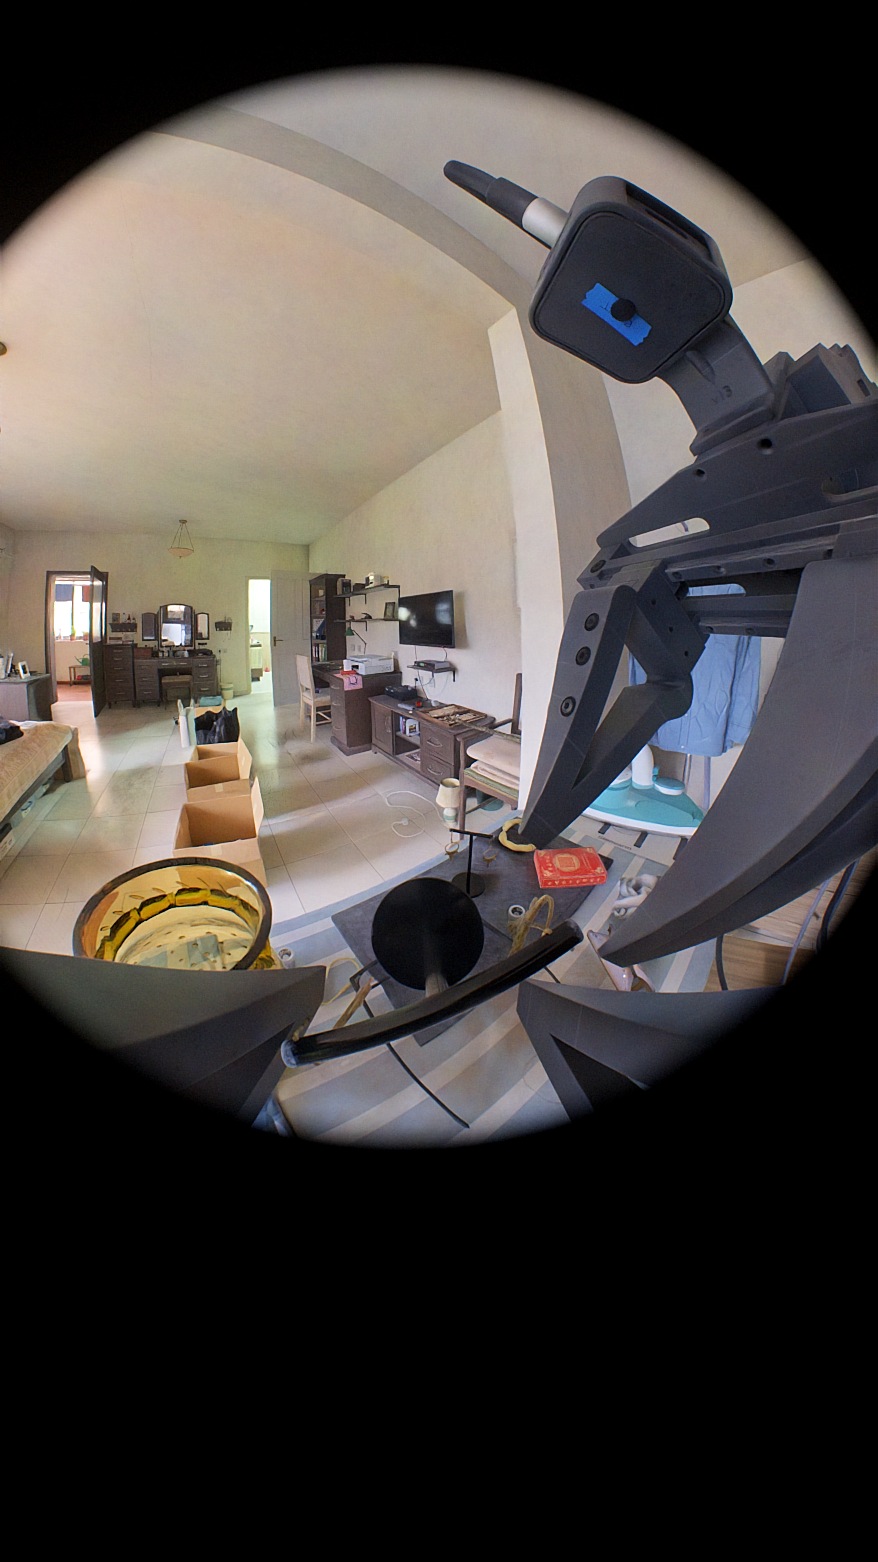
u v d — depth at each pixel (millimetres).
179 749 2612
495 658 2169
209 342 1274
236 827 1440
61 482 2267
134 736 2762
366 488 3506
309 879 1214
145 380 1412
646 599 82
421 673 2907
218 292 991
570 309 64
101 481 2473
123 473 2433
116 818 1388
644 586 82
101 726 2882
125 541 4159
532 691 927
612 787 449
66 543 3587
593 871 303
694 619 83
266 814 1745
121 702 3986
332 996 183
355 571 4149
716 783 974
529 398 905
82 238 501
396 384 1816
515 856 375
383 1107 84
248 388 1708
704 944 162
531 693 930
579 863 324
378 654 3606
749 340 751
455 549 2525
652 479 1270
